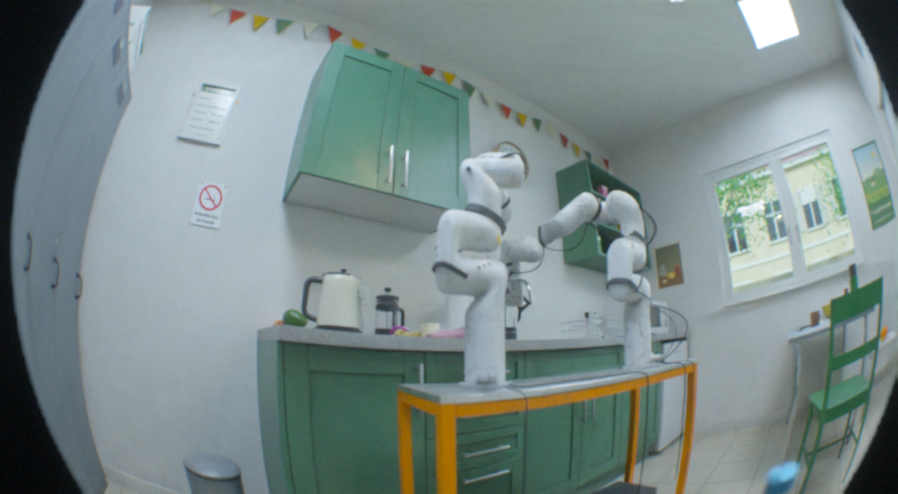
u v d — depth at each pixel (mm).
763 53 1672
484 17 1995
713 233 2536
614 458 1631
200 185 1261
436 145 1702
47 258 376
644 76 2391
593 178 2851
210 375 1132
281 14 1638
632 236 1157
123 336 885
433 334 1261
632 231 1160
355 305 1256
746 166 2302
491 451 1133
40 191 276
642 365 1027
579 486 1422
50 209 378
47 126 221
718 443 1789
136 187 1038
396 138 1562
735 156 2383
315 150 1314
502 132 2540
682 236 2791
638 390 1227
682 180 2841
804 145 1748
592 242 2442
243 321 1290
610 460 1606
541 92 2742
